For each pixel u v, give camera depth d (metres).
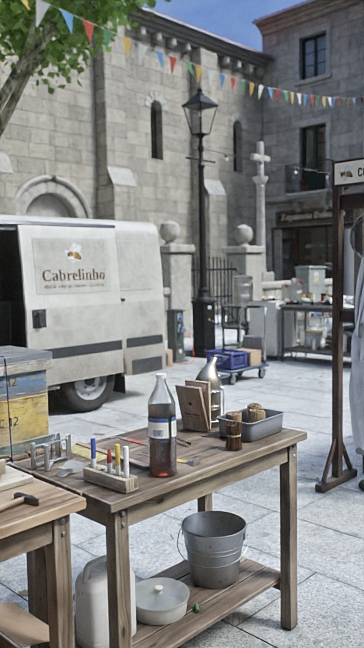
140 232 6.587
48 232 5.709
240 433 2.161
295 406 6.245
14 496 1.619
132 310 6.450
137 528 3.387
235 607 2.231
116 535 1.740
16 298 7.344
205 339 9.673
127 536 1.768
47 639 1.725
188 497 1.960
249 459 2.122
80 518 3.541
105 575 1.991
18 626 1.778
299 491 3.894
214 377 2.451
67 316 5.816
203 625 2.111
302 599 2.635
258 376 7.988
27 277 5.523
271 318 9.270
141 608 2.113
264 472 4.266
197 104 9.394
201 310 9.657
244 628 2.432
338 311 3.889
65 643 1.630
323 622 2.463
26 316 5.512
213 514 2.540
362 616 2.499
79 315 5.915
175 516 3.542
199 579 2.360
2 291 7.286
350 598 2.636
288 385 7.345
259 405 2.418
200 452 2.144
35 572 2.070
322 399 6.547
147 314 6.604
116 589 1.755
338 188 3.821
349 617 2.494
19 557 3.072
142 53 9.446
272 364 8.932
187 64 10.421
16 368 3.329
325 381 7.551
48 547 1.616
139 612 2.128
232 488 3.971
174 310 9.229
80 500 1.614
